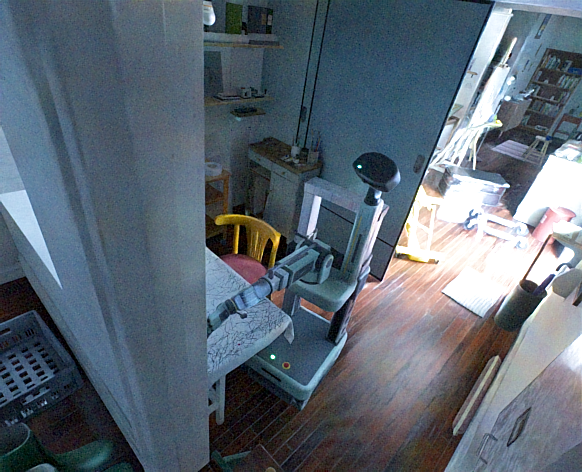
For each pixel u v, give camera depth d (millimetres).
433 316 2910
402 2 2203
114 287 571
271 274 1428
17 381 1425
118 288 577
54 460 1102
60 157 471
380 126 2614
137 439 997
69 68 376
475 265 3628
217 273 1806
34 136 641
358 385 2274
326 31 2635
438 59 2178
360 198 1697
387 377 2357
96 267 583
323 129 2988
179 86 475
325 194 1720
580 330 1389
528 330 2662
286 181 3098
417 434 2062
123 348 705
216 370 1355
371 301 2948
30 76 413
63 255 905
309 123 3069
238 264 2307
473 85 5637
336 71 2700
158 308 655
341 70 2667
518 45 7227
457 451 1942
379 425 2073
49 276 1306
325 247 1694
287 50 3020
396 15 2255
